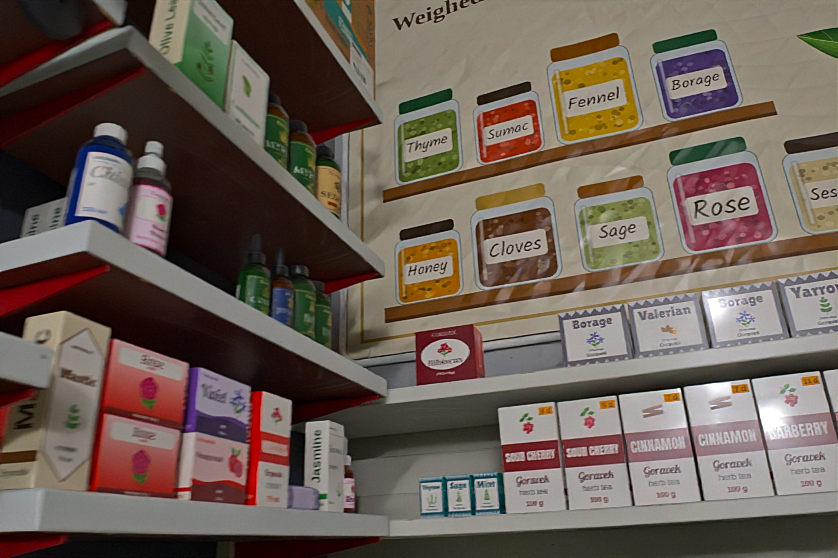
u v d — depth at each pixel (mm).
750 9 1370
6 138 645
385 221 1522
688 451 877
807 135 1229
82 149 558
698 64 1362
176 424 584
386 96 1663
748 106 1288
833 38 1278
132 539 682
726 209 1230
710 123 1304
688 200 1265
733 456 848
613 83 1422
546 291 1311
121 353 541
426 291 1414
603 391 1012
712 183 1258
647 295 1232
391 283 1455
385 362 1384
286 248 981
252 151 759
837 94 1236
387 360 1382
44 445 453
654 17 1444
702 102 1327
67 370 484
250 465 685
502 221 1402
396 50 1709
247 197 836
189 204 847
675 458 879
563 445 941
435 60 1644
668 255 1242
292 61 1060
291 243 966
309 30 998
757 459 837
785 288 902
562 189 1372
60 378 476
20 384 405
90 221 507
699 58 1367
